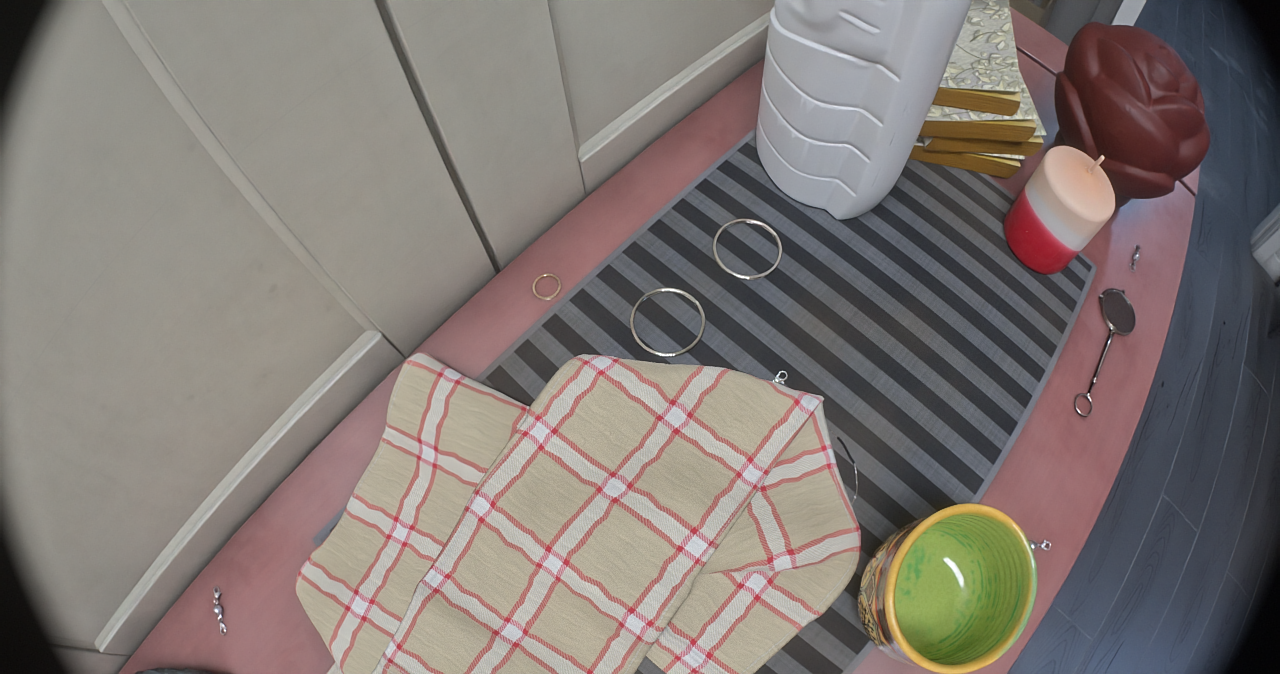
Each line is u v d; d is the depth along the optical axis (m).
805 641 0.321
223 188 0.228
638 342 0.406
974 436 0.369
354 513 0.359
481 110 0.327
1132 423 0.364
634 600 0.313
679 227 0.448
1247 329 1.164
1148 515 0.992
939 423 0.375
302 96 0.228
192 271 0.237
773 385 0.369
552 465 0.359
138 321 0.221
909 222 0.444
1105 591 0.935
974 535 0.299
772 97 0.399
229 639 0.321
